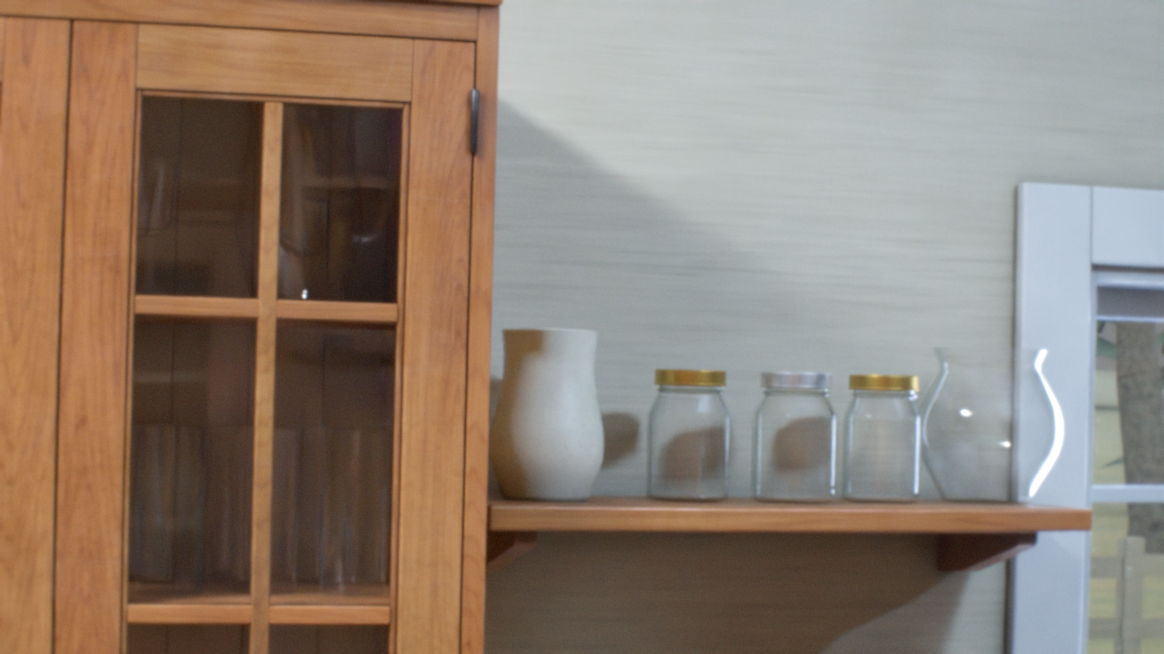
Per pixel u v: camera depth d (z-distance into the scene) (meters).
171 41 2.299
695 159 2.805
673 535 2.791
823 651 2.840
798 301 2.838
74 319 2.269
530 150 2.750
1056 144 2.937
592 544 2.763
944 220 2.893
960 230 2.898
